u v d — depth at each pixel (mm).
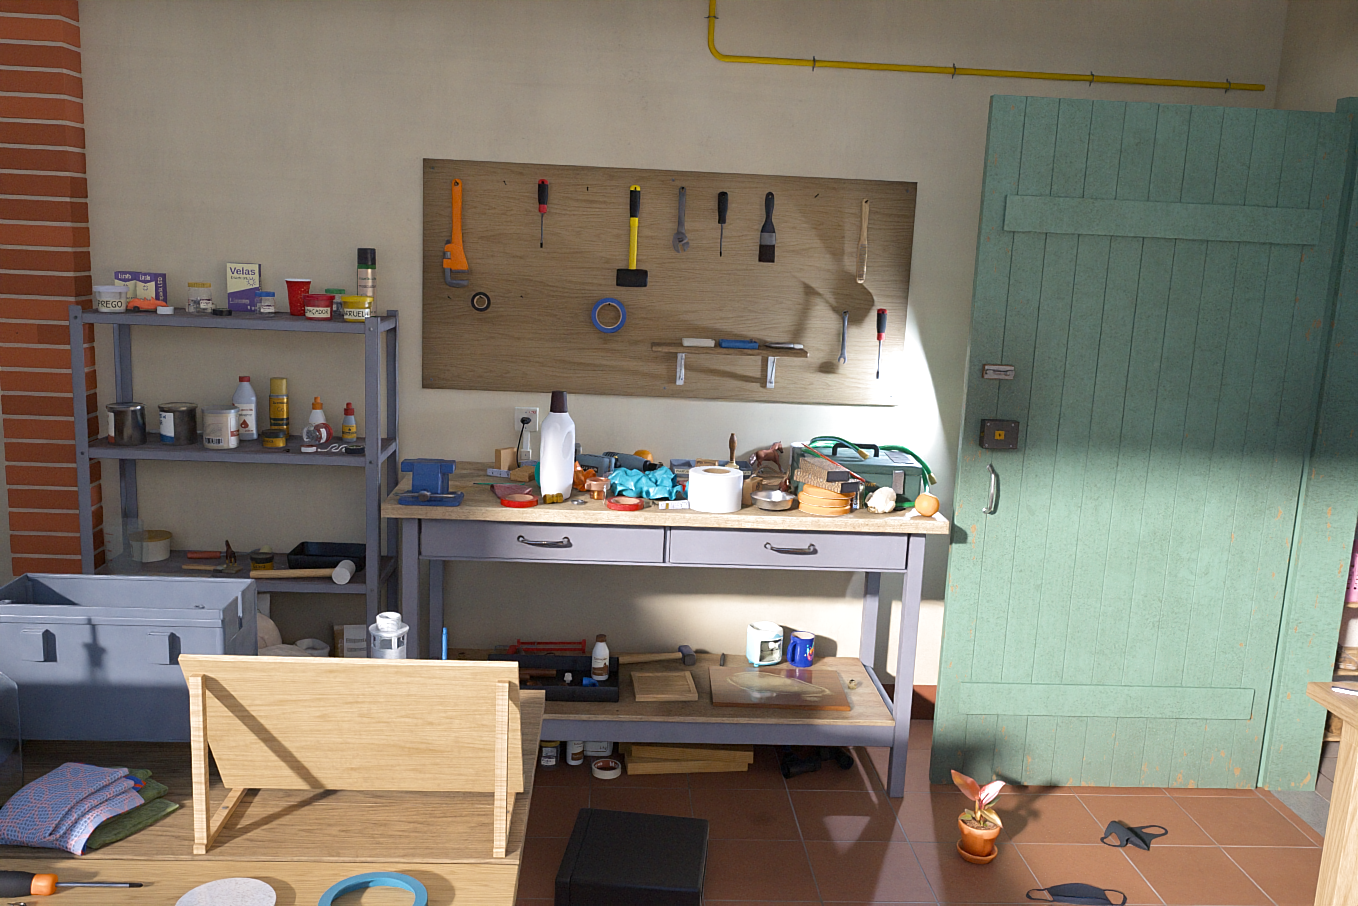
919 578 3388
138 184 3630
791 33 3651
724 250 3749
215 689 1554
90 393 3702
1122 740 3597
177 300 3701
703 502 3279
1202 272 3338
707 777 3593
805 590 3994
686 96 3669
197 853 1557
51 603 1859
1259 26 3725
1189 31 3716
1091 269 3319
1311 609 3569
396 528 3831
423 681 1552
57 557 3717
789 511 3335
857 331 3821
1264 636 3558
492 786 1732
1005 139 3238
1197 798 3599
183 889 1474
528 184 3678
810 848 3199
